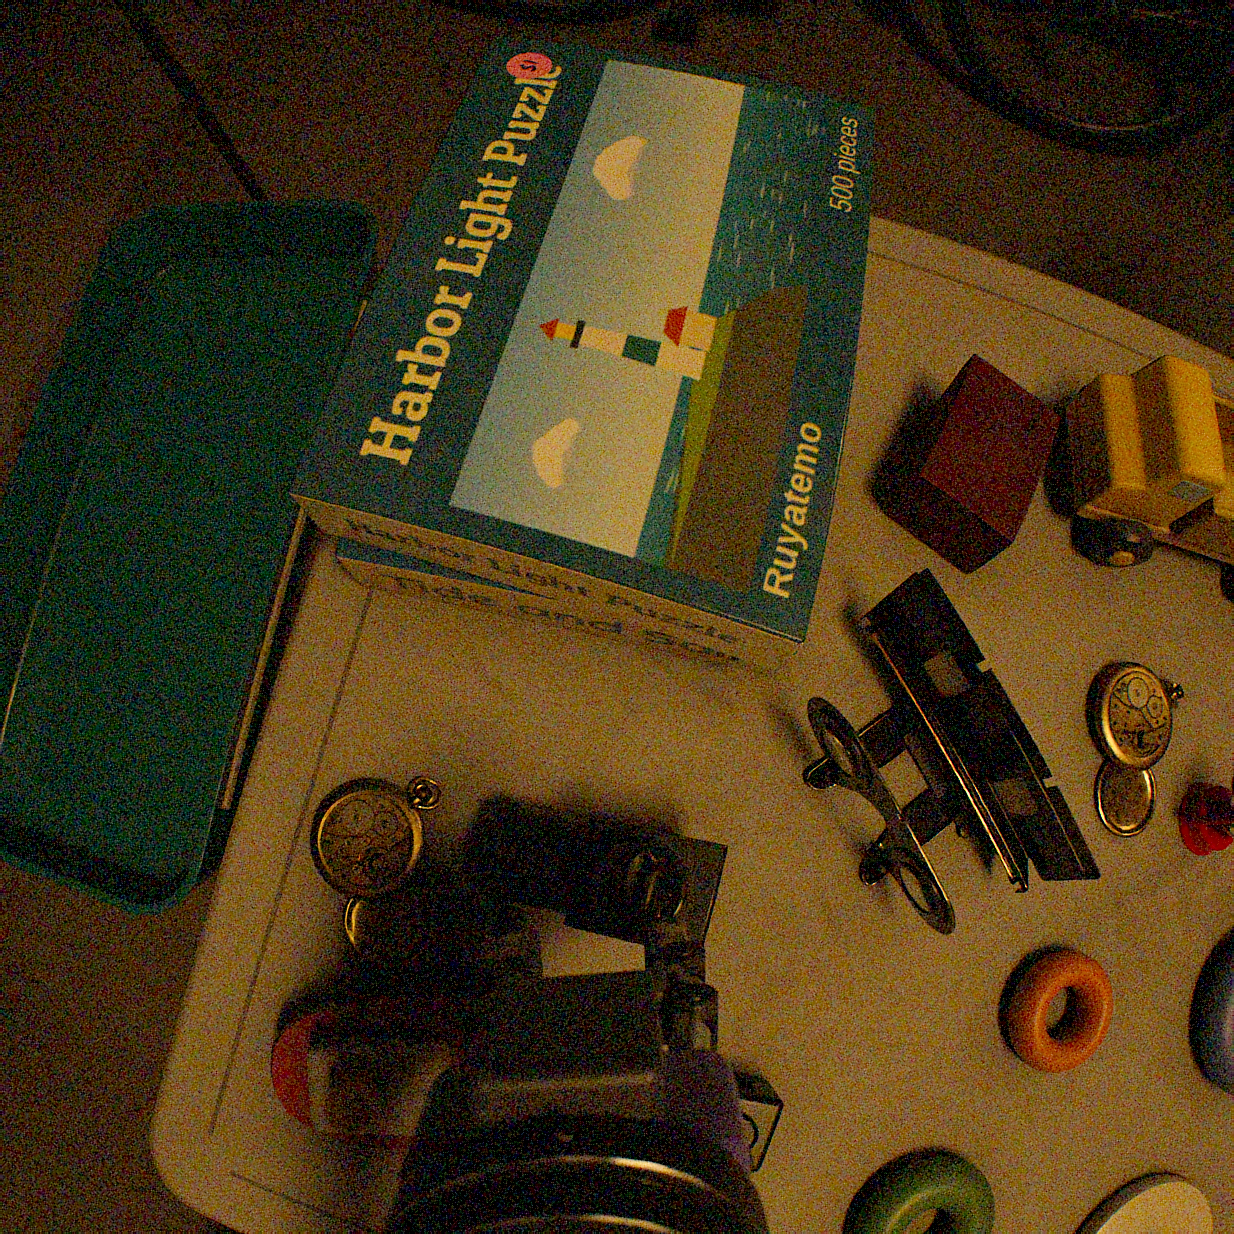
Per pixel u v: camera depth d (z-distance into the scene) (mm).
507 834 309
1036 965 269
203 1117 357
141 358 1042
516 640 360
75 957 1190
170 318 1043
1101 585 294
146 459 1008
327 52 1405
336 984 354
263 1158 347
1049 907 280
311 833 357
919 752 306
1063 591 300
